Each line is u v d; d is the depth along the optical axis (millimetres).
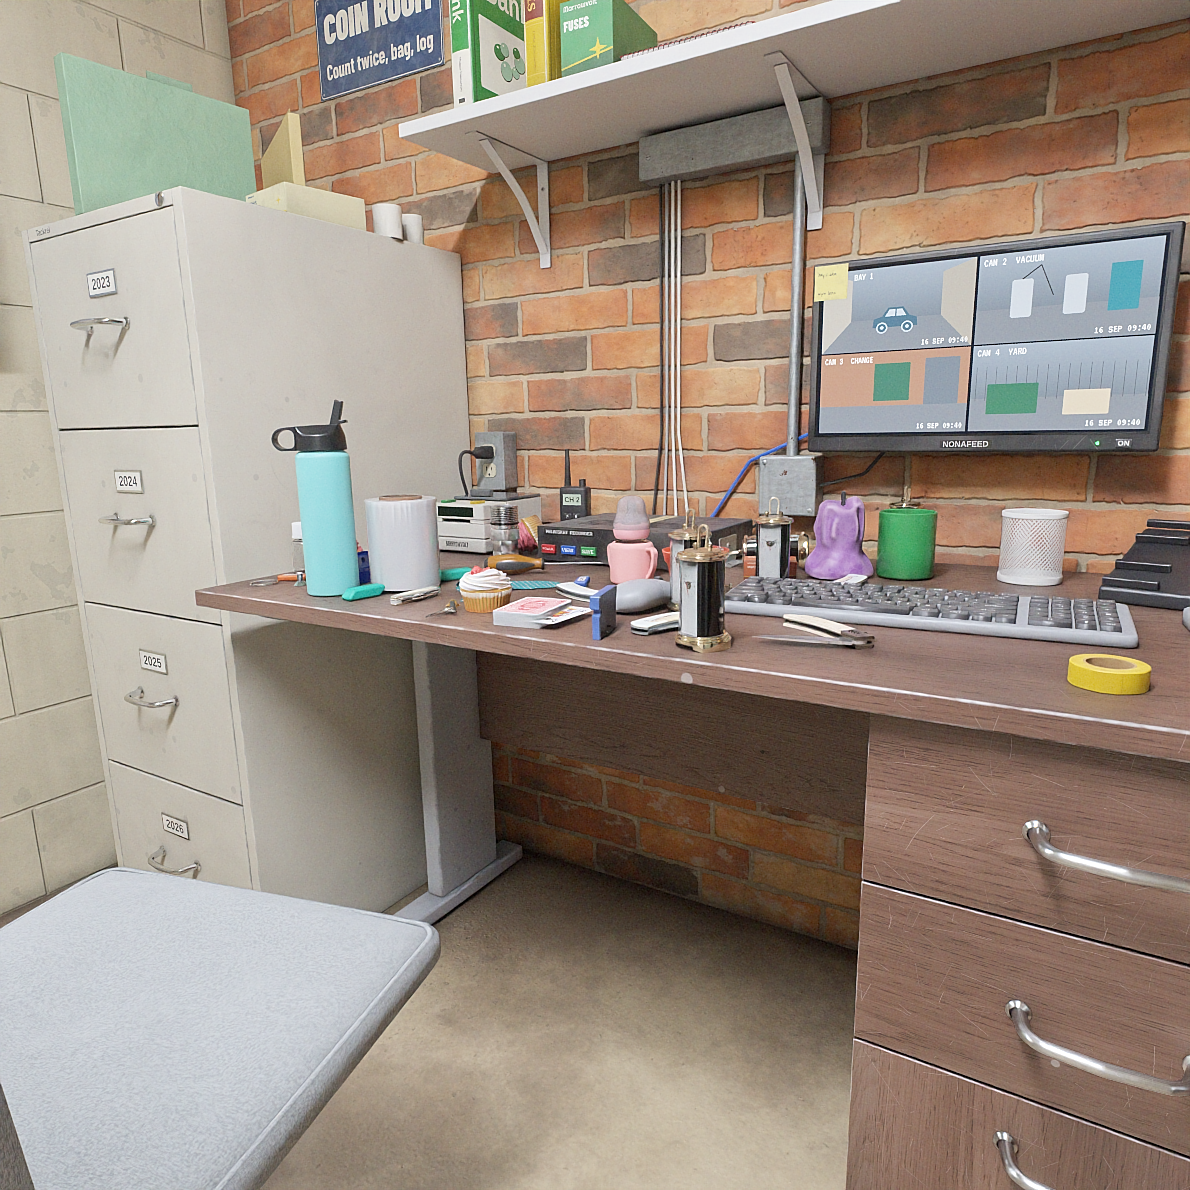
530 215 1561
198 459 1303
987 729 680
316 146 1878
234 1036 712
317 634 1493
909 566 1181
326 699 1525
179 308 1257
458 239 1720
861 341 1259
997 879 717
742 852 1637
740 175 1392
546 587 1189
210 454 1285
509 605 1004
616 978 1484
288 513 1416
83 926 860
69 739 1801
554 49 1300
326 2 1782
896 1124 812
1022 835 700
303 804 1502
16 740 1712
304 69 1854
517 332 1686
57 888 1809
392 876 1718
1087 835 673
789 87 1185
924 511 1222
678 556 841
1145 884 617
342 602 1124
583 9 1255
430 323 1661
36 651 1729
